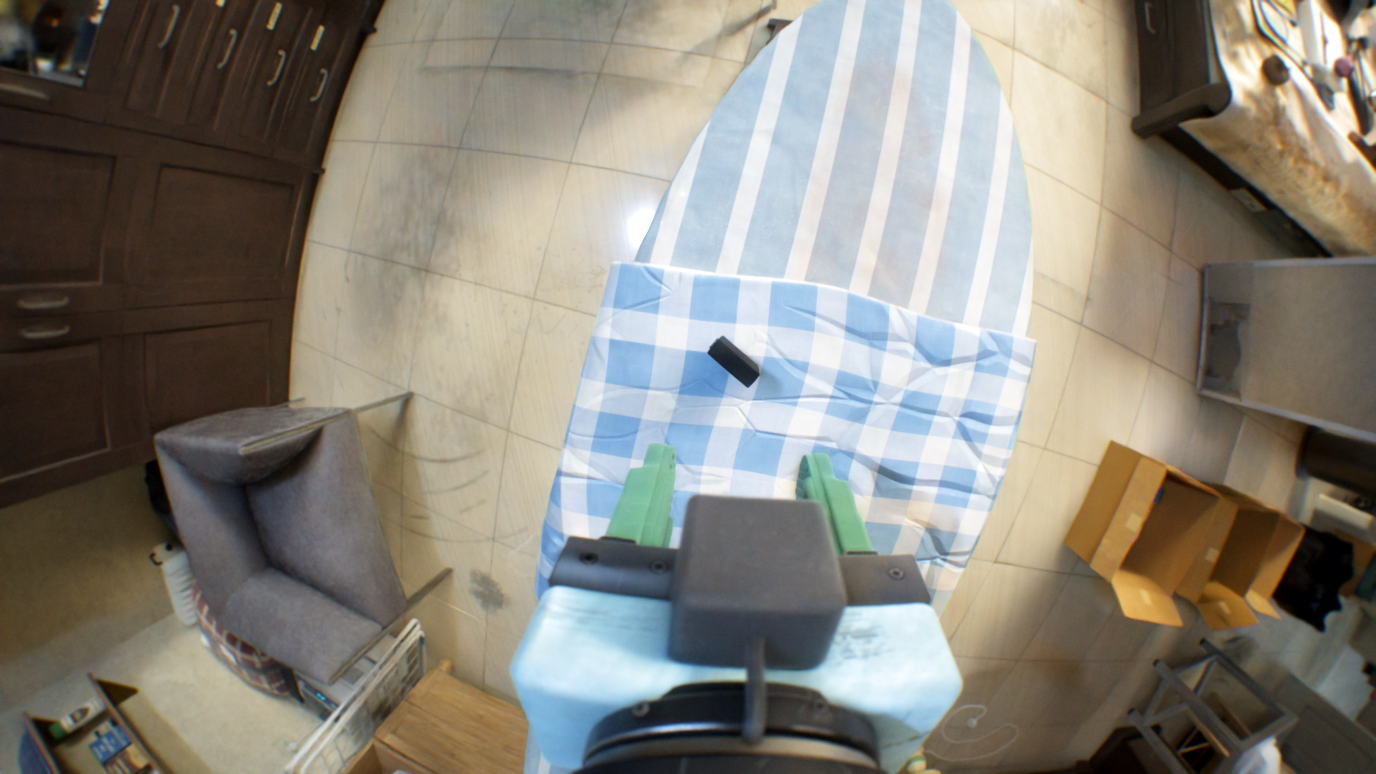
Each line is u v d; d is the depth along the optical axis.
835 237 0.360
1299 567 0.775
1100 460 1.152
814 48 0.338
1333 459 0.736
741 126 0.358
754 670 0.070
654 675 0.080
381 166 1.360
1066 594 1.221
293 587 1.032
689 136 1.221
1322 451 0.801
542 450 1.398
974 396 0.358
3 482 0.342
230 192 0.985
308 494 1.012
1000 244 0.338
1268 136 0.521
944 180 0.339
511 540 1.462
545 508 1.425
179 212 0.814
